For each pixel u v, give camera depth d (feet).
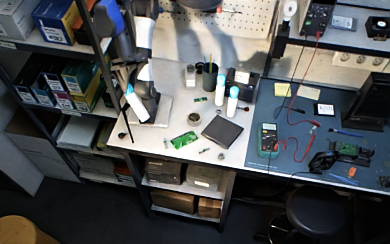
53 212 6.547
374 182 3.438
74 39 3.307
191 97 3.987
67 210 6.569
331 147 3.607
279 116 3.848
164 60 4.287
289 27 2.920
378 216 6.552
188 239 6.300
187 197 5.377
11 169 5.850
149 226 6.420
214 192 4.890
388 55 2.852
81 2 2.747
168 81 4.110
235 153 3.606
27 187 6.424
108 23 2.266
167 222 6.462
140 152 3.647
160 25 3.850
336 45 2.868
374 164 3.543
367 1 3.112
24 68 4.211
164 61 4.278
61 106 4.287
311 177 3.461
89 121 5.530
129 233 6.349
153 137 3.701
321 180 3.448
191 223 6.455
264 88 4.056
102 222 6.453
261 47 3.839
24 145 5.709
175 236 6.327
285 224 6.147
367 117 3.597
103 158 5.860
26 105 4.432
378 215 6.562
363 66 3.673
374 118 3.595
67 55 3.371
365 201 6.707
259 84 4.087
